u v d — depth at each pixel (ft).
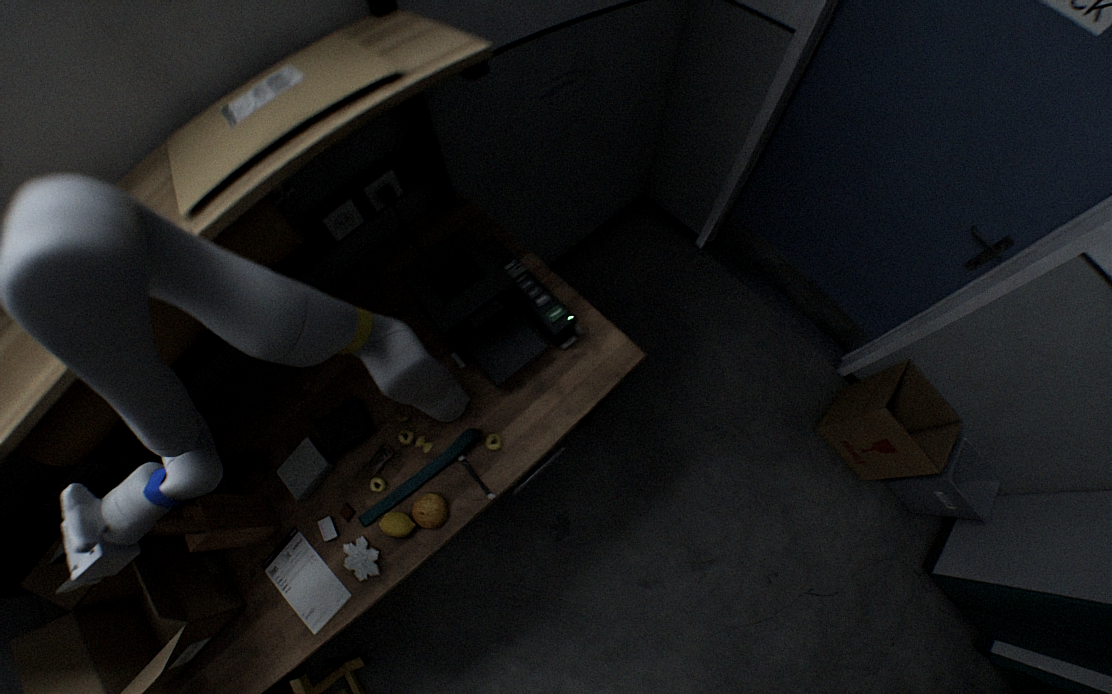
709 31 3.601
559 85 3.332
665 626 4.465
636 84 4.134
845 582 4.499
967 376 3.642
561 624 4.522
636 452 5.408
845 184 3.973
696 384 5.764
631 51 3.585
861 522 4.829
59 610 1.579
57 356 0.493
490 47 1.443
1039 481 3.247
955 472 4.253
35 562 1.636
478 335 2.705
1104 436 2.322
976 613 3.592
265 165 1.191
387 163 2.579
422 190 3.180
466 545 4.942
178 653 1.648
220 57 1.319
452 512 2.432
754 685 4.029
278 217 1.558
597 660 4.311
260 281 0.976
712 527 4.968
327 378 2.786
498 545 4.946
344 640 4.342
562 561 4.858
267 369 2.816
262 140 1.166
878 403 4.106
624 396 5.717
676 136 5.268
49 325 0.439
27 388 0.857
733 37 3.452
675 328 6.113
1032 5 1.450
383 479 2.488
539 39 2.725
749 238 6.000
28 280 0.378
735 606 4.514
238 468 2.502
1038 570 2.687
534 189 4.409
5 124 0.782
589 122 4.129
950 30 2.002
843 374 5.687
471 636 4.450
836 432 4.999
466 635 4.454
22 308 0.389
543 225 5.189
